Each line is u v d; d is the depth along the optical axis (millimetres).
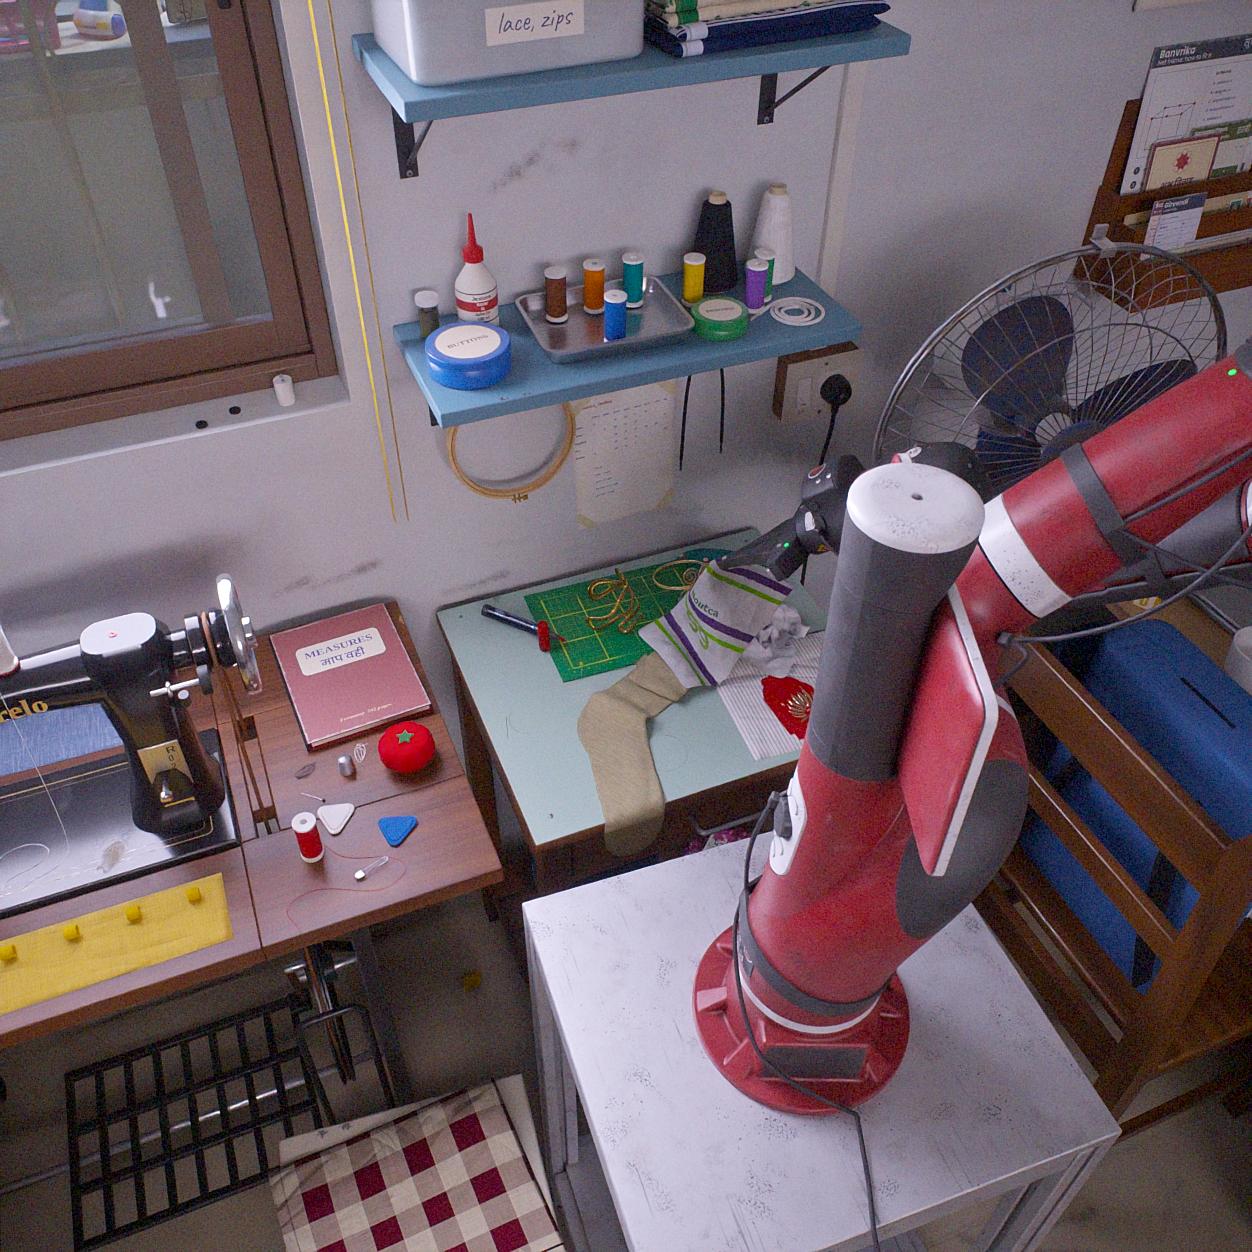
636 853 1390
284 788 1278
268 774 1293
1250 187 1597
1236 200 1593
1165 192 1541
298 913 1160
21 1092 1798
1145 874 1358
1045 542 900
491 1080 1337
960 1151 998
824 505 1213
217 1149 1735
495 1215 1235
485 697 1437
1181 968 1193
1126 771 1184
